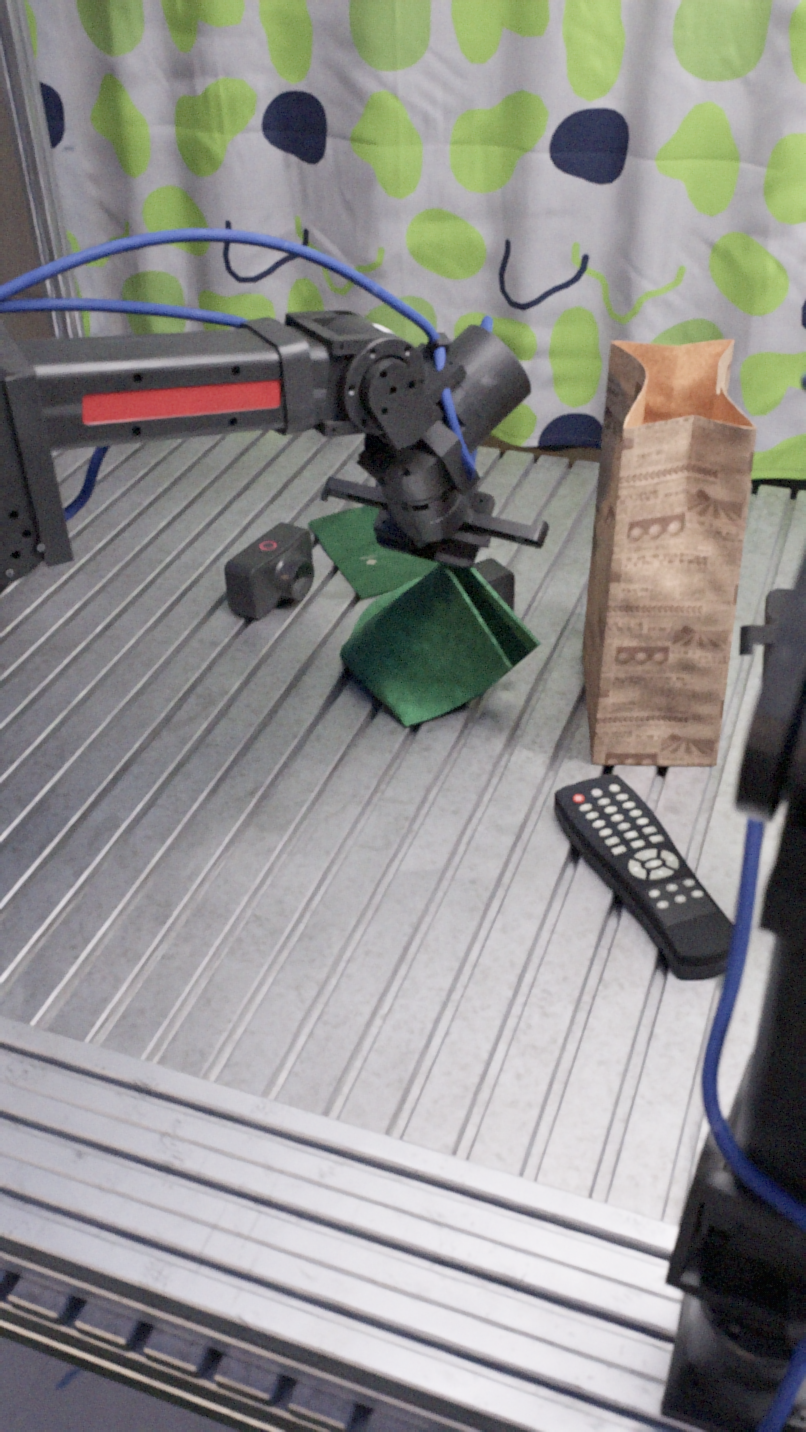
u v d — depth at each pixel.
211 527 1.320
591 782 0.952
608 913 0.878
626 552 0.889
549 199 1.287
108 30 1.339
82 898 0.899
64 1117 0.708
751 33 1.154
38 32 1.372
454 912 0.879
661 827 0.910
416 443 0.839
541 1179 0.716
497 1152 0.730
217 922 0.878
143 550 1.301
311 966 0.844
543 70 1.218
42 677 1.114
